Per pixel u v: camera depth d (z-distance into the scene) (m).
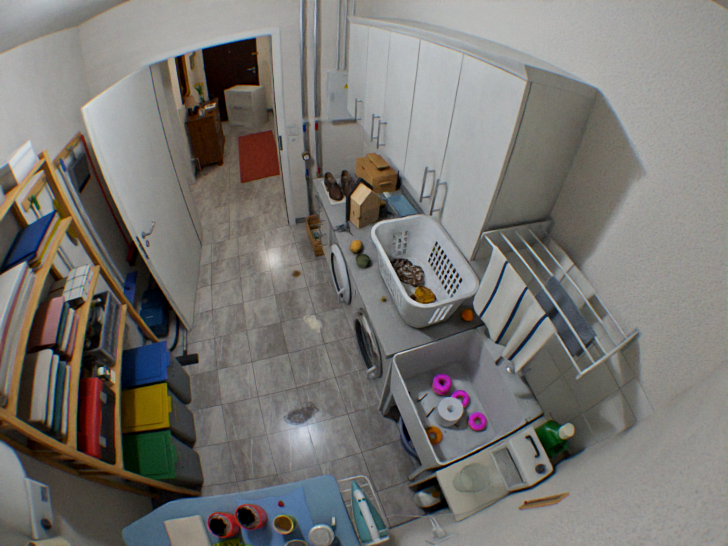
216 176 4.058
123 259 2.203
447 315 1.567
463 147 0.974
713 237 0.441
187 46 1.619
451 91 0.924
